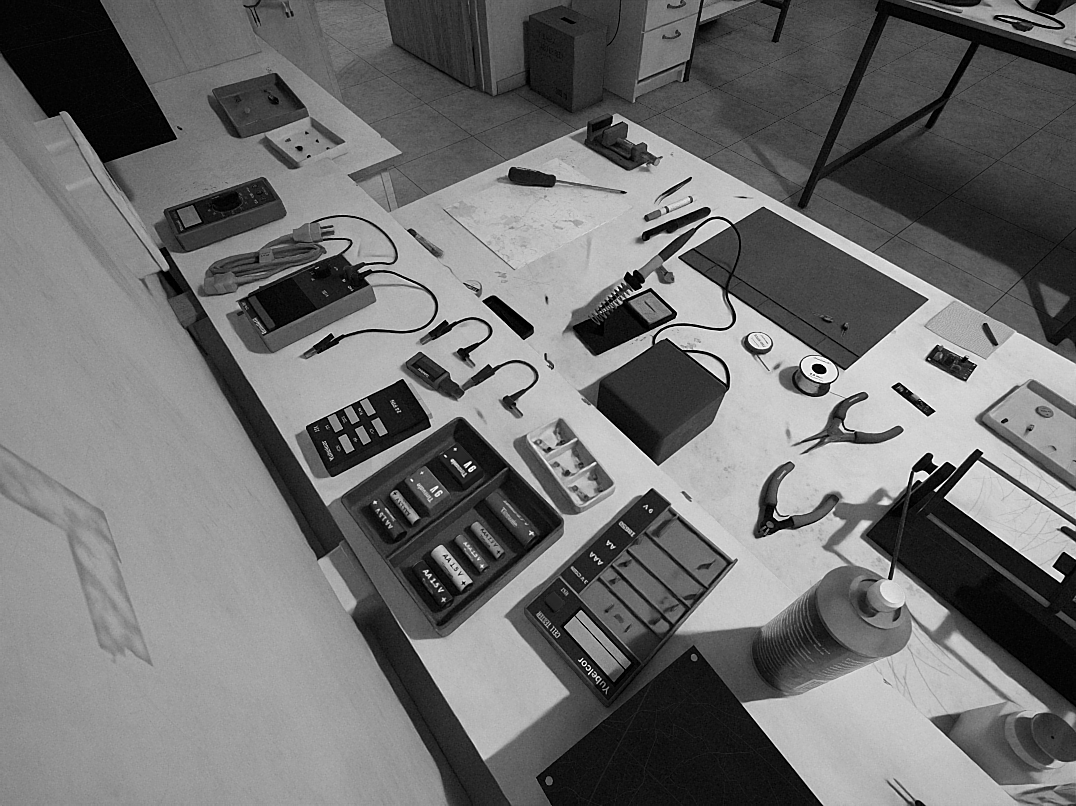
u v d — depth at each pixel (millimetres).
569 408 632
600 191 1139
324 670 298
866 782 419
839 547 682
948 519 690
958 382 834
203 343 900
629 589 496
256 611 245
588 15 2910
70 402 189
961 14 1627
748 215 1085
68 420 178
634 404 702
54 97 759
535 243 1040
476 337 699
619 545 515
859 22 3594
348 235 827
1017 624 615
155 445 257
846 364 855
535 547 504
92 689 107
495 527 543
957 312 922
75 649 110
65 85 758
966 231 2289
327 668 307
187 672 149
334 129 1169
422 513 553
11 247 235
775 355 870
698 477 743
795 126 2813
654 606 485
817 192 2466
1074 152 2638
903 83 3079
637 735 366
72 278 307
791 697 454
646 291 939
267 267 775
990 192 2451
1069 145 2676
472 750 560
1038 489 726
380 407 609
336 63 3315
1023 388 821
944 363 852
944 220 2334
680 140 2744
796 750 432
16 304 199
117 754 103
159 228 842
